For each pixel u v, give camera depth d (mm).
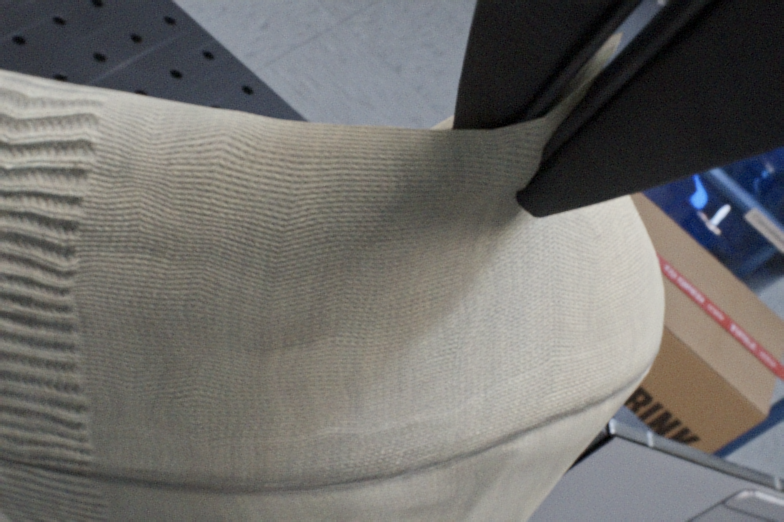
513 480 127
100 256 97
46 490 120
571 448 130
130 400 106
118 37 458
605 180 87
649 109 77
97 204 95
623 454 293
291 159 92
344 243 95
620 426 287
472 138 91
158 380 104
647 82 76
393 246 96
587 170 88
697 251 1109
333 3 1982
